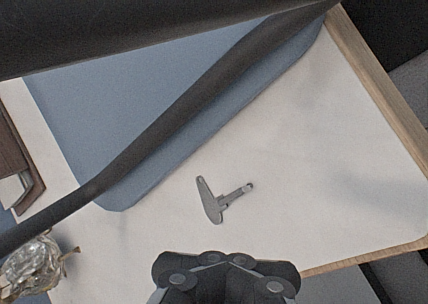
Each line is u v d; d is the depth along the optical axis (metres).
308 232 0.328
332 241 0.316
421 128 0.278
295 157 0.319
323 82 0.290
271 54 0.297
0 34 0.075
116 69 0.416
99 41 0.093
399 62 0.987
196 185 0.398
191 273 0.199
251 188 0.349
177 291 0.184
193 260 0.212
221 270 0.203
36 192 0.600
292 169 0.323
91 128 0.469
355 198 0.296
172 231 0.438
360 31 1.026
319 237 0.322
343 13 0.292
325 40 0.282
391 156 0.273
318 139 0.303
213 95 0.321
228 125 0.355
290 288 0.193
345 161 0.294
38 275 0.546
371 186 0.286
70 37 0.086
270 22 0.264
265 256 0.362
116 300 0.539
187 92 0.332
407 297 1.133
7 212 1.055
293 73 0.303
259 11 0.149
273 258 0.357
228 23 0.136
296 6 0.176
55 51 0.085
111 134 0.447
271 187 0.341
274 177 0.336
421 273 1.093
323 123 0.297
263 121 0.331
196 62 0.345
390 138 0.270
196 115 0.359
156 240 0.459
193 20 0.118
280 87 0.313
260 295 0.187
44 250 0.557
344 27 0.283
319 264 0.328
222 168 0.371
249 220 0.365
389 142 0.271
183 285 0.190
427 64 0.968
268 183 0.342
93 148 0.475
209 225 0.399
